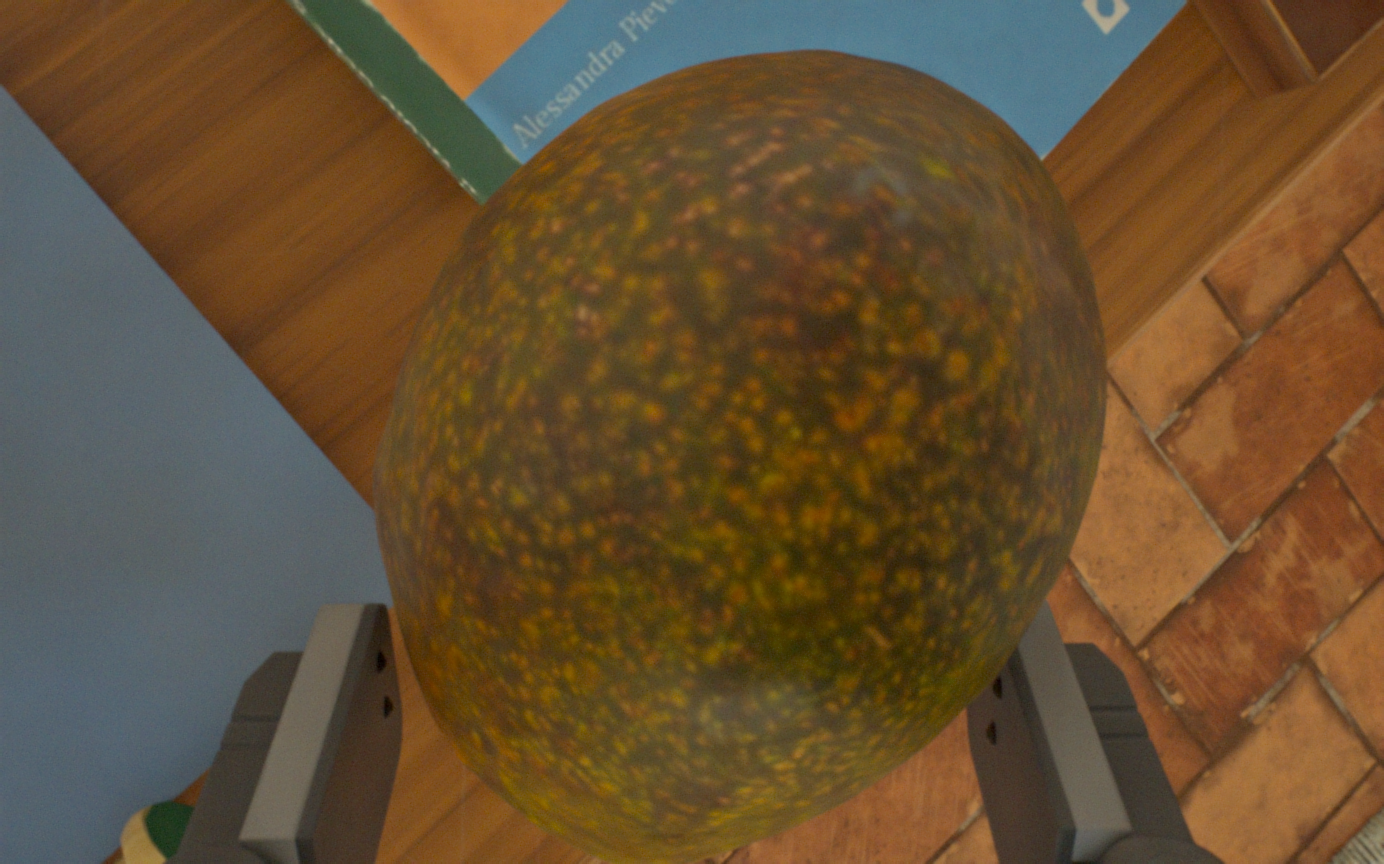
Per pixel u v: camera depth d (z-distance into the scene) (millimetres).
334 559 284
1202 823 1311
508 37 265
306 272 286
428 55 261
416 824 295
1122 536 1279
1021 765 142
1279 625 1333
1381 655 1370
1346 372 1351
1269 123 356
